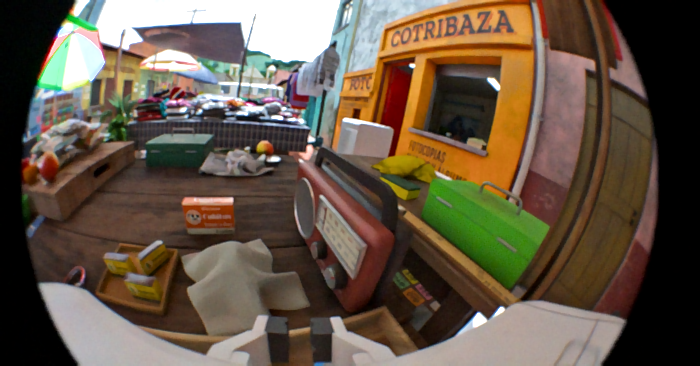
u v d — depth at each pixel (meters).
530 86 0.979
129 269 0.137
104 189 0.265
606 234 0.369
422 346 0.176
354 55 3.988
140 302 0.122
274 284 0.222
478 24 1.279
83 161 0.211
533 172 1.078
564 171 0.800
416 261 0.375
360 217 0.206
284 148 1.741
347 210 0.220
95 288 0.081
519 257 0.191
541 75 0.822
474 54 1.444
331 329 0.067
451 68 2.014
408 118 2.471
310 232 0.306
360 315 0.189
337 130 4.533
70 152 0.156
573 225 0.178
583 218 0.143
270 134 1.656
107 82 2.657
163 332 0.094
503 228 0.226
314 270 0.290
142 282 0.125
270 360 0.056
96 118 0.358
